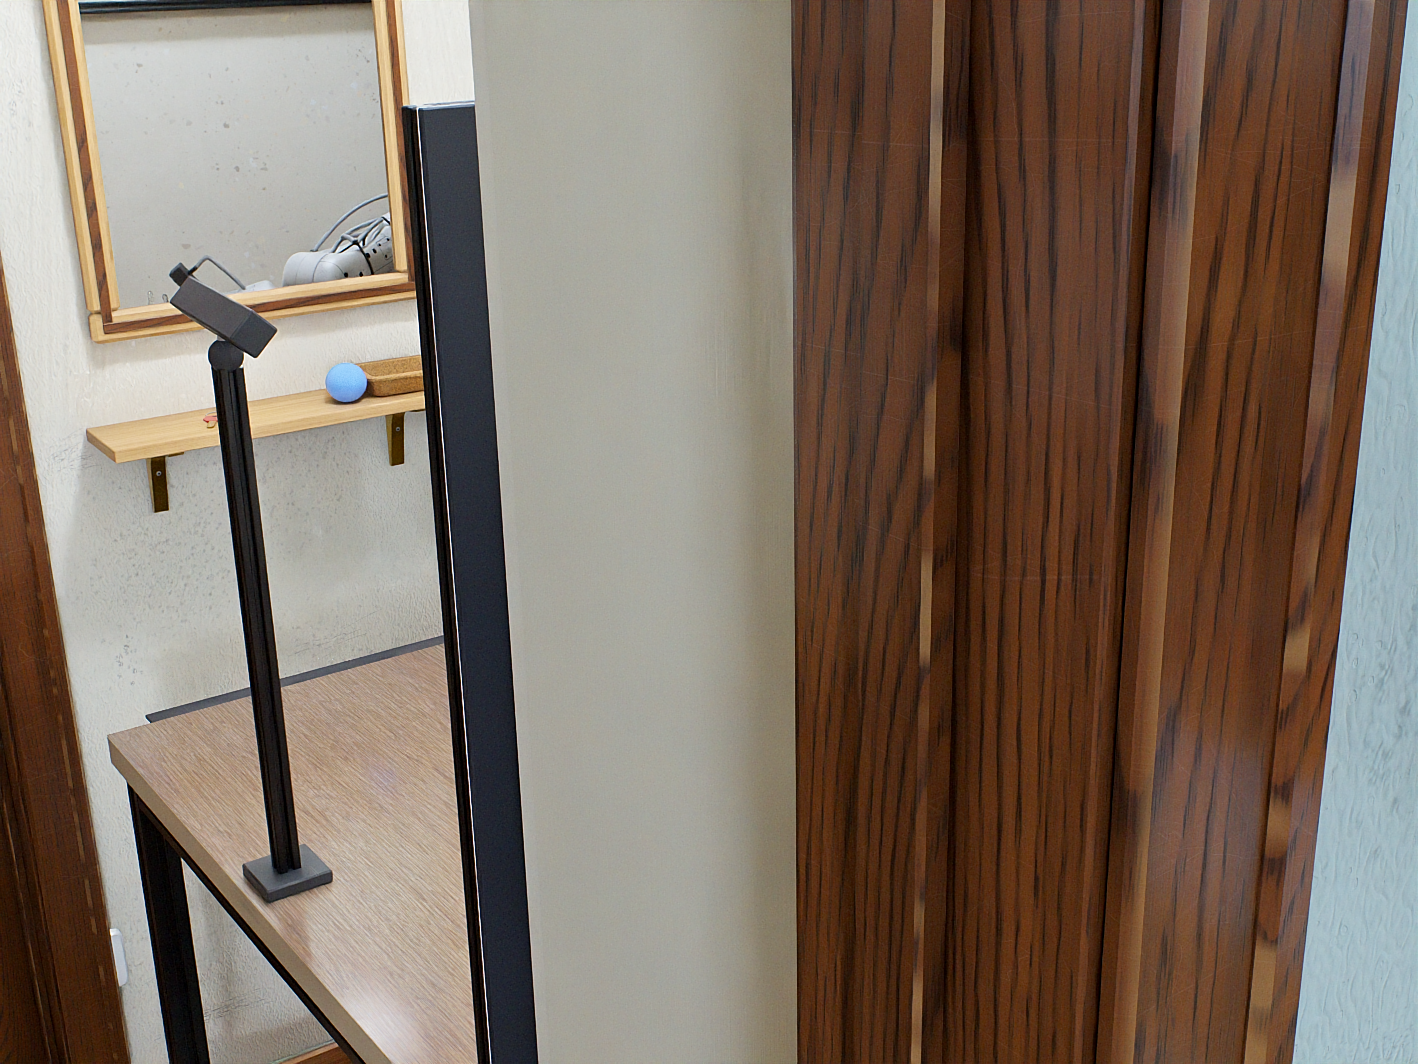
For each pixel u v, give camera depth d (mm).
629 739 811
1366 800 505
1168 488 395
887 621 462
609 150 716
